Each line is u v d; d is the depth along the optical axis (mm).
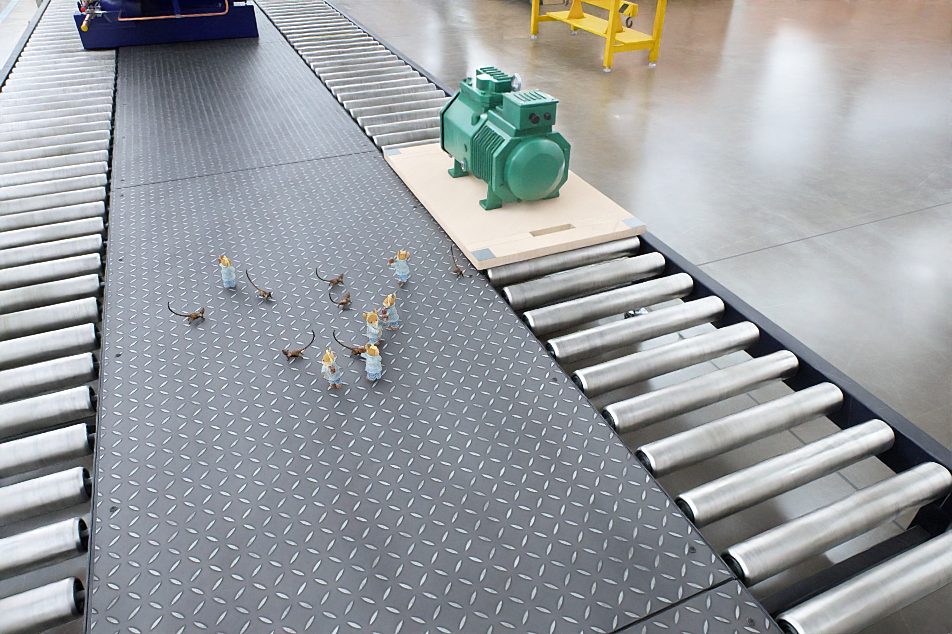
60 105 2666
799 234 2332
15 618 870
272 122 2488
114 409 1192
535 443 1128
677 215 2451
